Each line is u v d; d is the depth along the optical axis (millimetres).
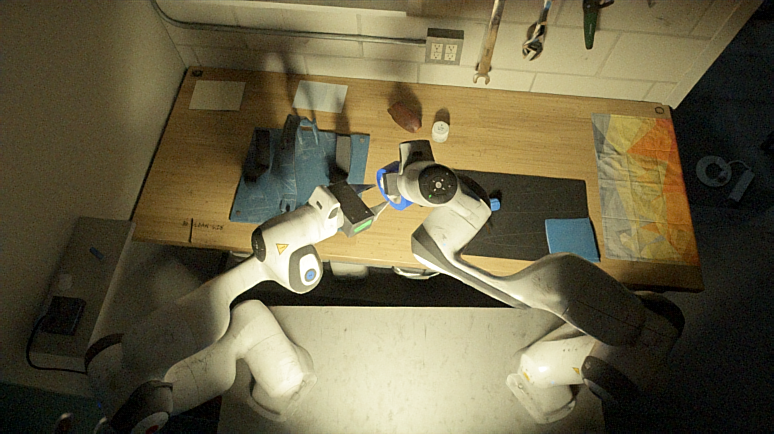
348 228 1098
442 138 1631
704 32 1451
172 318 886
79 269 1235
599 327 790
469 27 1525
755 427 2106
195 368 1023
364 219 1100
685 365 2222
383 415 1425
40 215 1164
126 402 846
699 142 2773
